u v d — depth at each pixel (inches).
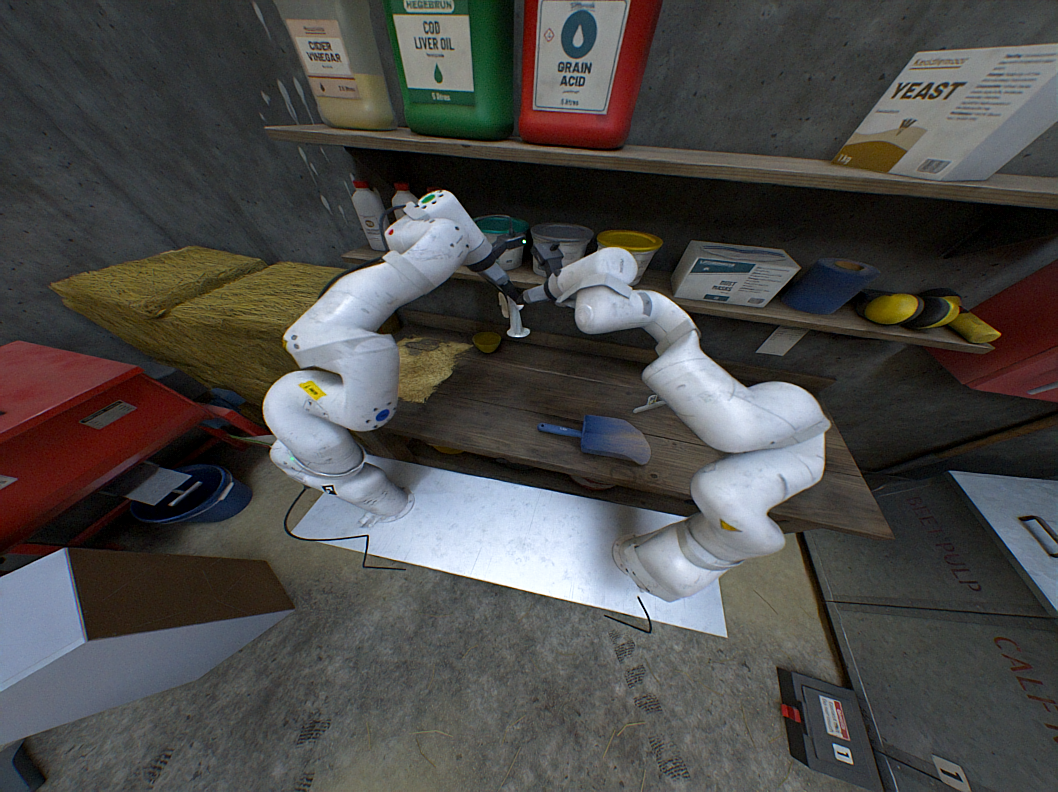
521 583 28.60
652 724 39.30
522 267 32.74
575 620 46.84
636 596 28.25
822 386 41.69
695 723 39.53
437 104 20.97
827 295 26.23
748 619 47.91
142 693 33.70
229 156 34.39
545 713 39.59
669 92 22.38
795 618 48.20
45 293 39.23
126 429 35.90
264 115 29.98
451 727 38.36
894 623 39.05
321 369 39.00
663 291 29.99
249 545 52.43
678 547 17.73
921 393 39.87
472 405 38.02
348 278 16.57
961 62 15.69
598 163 20.09
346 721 38.33
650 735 38.61
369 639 44.15
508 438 34.58
